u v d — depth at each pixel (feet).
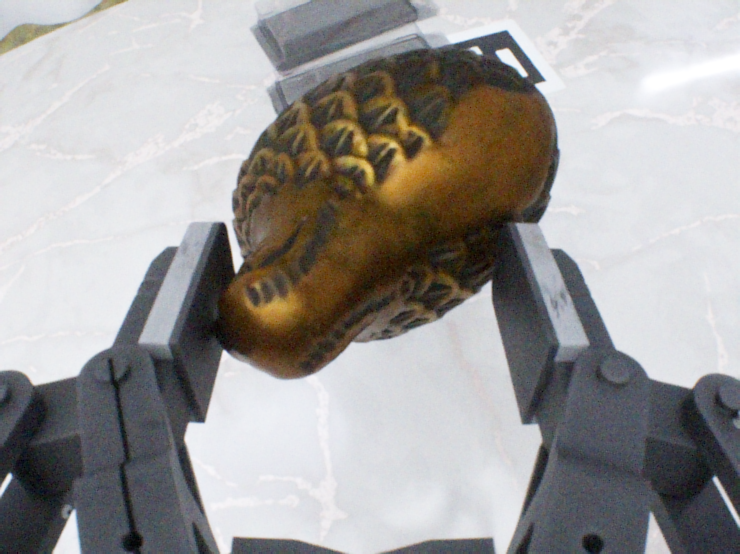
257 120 1.066
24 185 1.060
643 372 0.249
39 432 0.237
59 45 1.272
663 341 0.792
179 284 0.304
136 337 0.289
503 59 1.084
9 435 0.217
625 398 0.237
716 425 0.223
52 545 0.247
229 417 0.804
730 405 0.225
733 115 0.978
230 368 0.839
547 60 1.075
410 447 0.762
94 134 1.101
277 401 0.809
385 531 0.713
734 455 0.209
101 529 0.171
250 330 0.295
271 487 0.753
